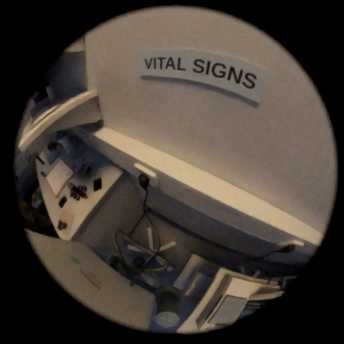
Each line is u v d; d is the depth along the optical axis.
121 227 0.809
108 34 0.093
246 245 0.588
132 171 0.382
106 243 0.655
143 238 1.103
